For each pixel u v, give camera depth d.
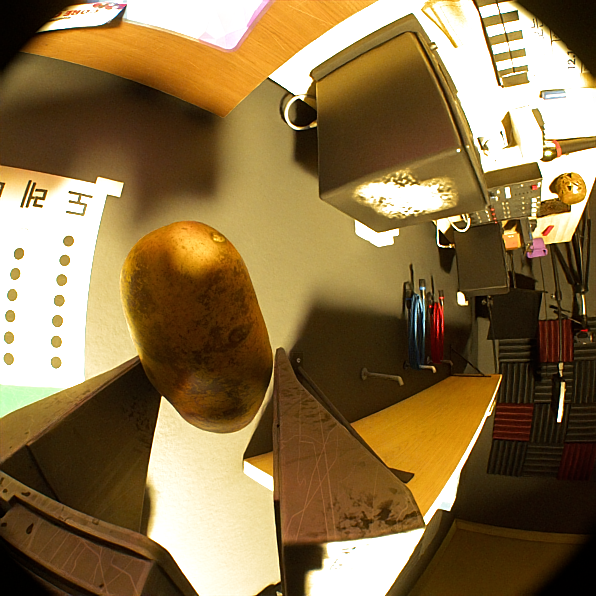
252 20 0.169
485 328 1.771
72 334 0.207
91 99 0.204
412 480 0.260
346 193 0.295
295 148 0.453
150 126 0.265
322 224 0.489
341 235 0.530
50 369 0.187
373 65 0.258
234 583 0.286
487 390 0.707
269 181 0.403
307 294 0.447
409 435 0.415
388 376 0.505
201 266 0.058
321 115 0.321
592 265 1.151
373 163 0.257
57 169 0.191
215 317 0.064
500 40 0.187
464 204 0.284
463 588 0.889
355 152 0.275
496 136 0.369
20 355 0.166
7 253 0.158
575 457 1.045
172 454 0.268
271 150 0.410
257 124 0.391
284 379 0.075
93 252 0.226
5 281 0.158
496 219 0.686
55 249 0.196
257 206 0.384
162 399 0.270
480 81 0.287
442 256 1.104
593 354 1.101
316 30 0.184
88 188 0.217
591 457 0.951
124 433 0.071
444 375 1.026
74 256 0.210
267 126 0.407
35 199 0.176
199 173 0.317
